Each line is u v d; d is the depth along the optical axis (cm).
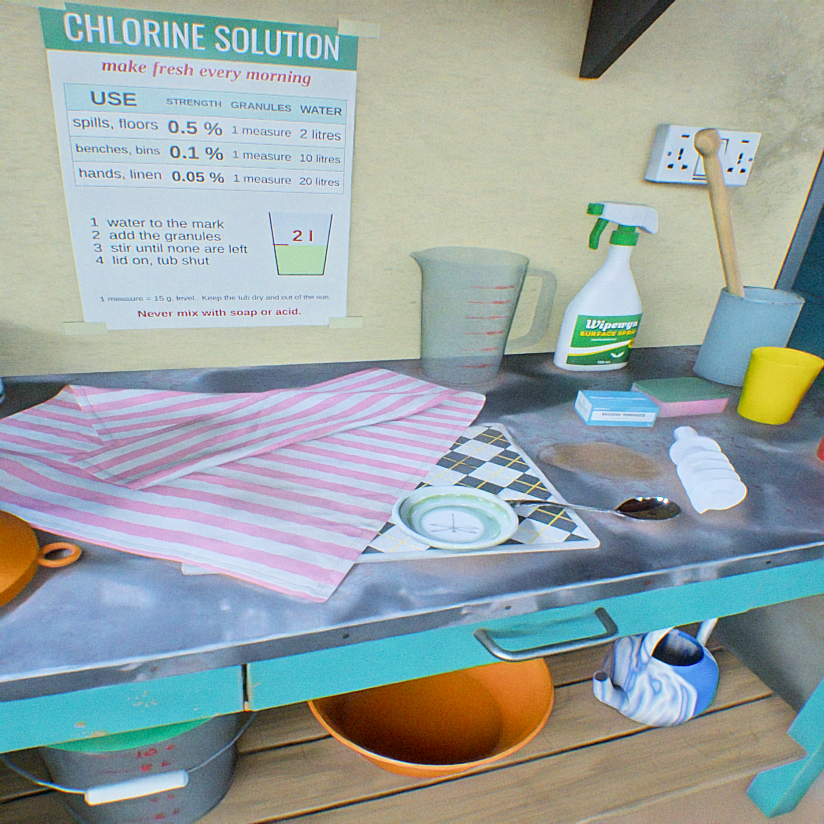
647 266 103.2
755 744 99.7
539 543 55.7
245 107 74.9
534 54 81.6
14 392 77.8
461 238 91.4
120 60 68.9
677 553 56.3
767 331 91.3
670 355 107.4
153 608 46.1
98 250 78.1
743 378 95.1
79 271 78.6
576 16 80.7
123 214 76.9
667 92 89.4
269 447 66.7
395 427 74.5
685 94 90.3
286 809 85.8
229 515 56.4
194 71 71.5
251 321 88.1
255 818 84.3
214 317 86.3
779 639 148.1
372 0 73.3
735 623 152.4
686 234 102.3
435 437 72.9
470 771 93.2
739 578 64.7
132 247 79.0
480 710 102.9
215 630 44.6
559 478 67.0
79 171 73.2
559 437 76.0
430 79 79.6
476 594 49.7
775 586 68.4
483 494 58.6
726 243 87.4
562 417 81.4
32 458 62.5
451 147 84.6
